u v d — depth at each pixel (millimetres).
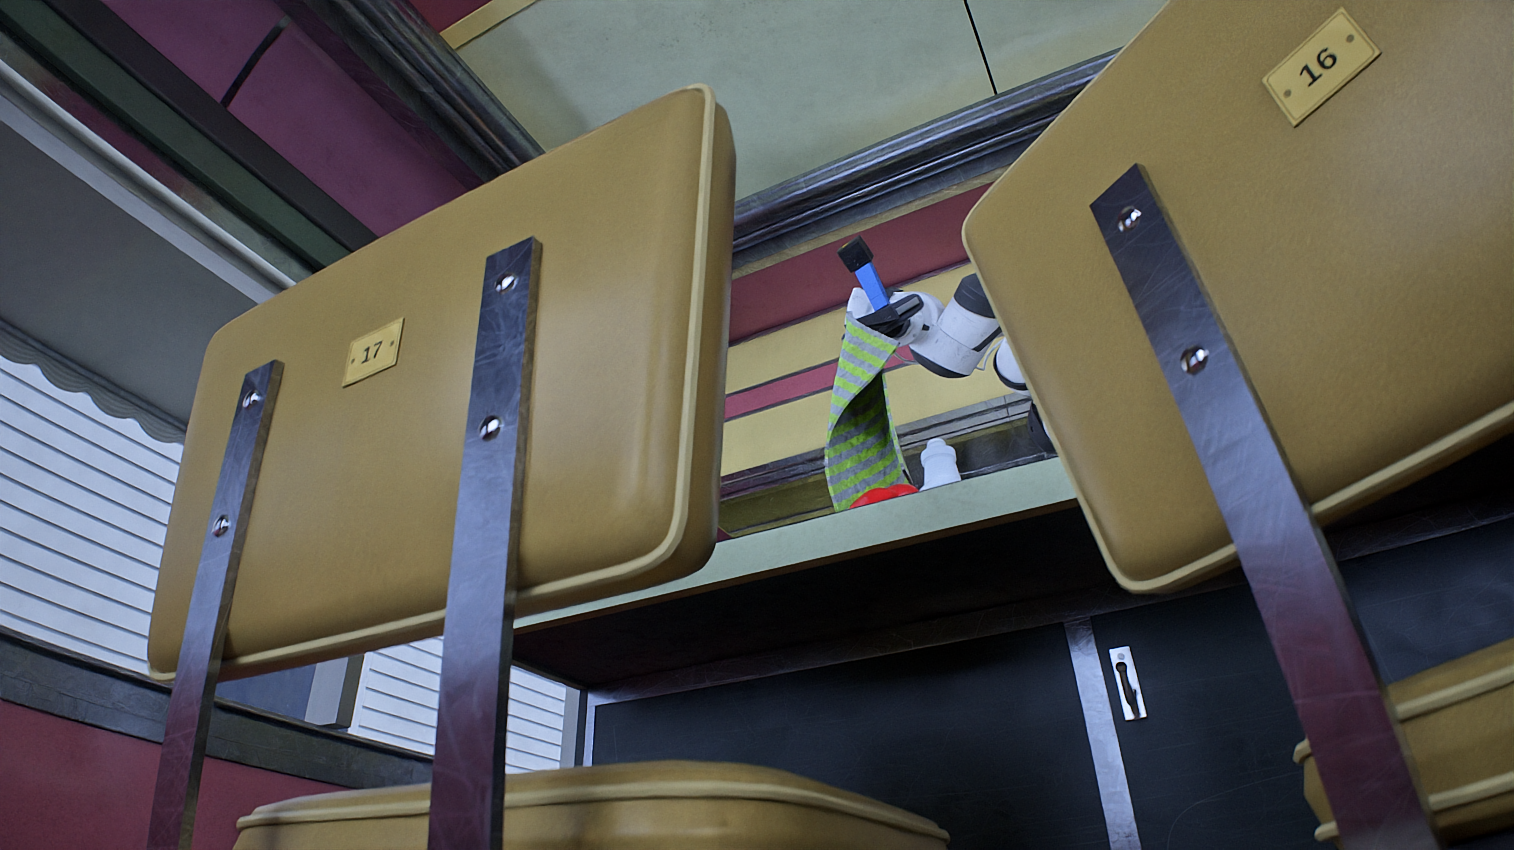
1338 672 276
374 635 381
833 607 899
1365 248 296
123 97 1672
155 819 376
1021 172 478
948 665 907
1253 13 352
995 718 857
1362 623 738
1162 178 388
